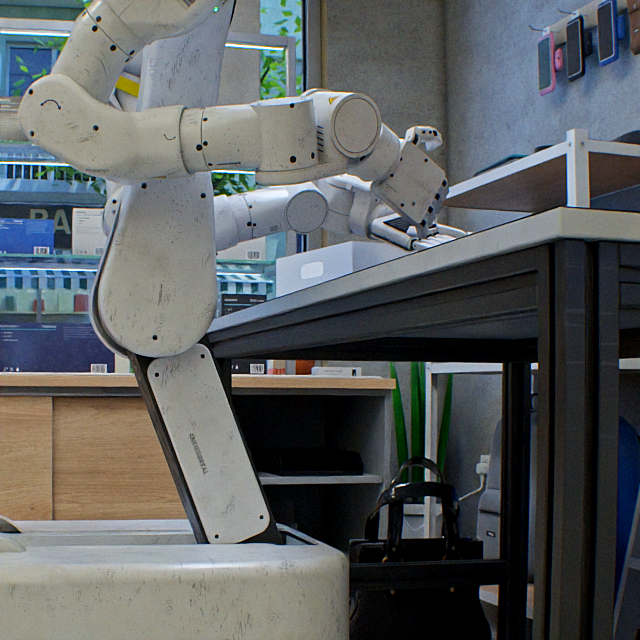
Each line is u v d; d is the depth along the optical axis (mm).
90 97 1386
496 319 1071
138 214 1515
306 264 2340
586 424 887
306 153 1359
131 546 1562
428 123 4021
